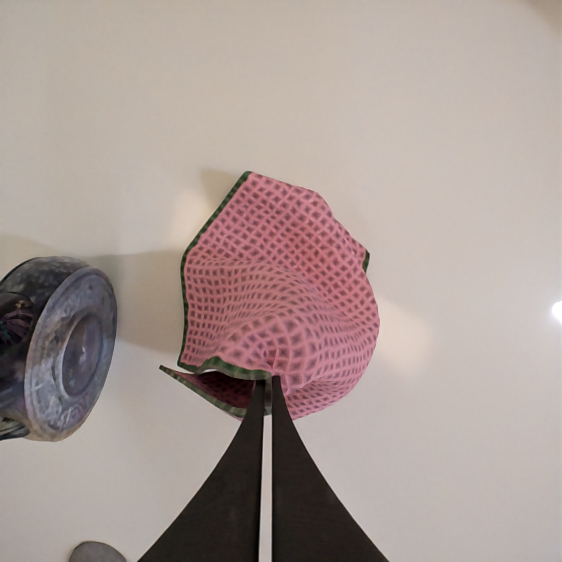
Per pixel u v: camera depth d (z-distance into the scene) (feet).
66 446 0.899
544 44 0.809
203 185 0.836
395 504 0.940
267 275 0.685
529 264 0.874
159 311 0.864
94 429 0.894
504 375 0.905
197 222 0.845
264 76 0.812
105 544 0.934
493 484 0.945
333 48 0.807
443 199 0.852
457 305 0.880
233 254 0.844
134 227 0.842
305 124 0.826
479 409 0.914
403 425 0.911
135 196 0.835
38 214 0.832
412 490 0.936
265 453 0.910
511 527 0.972
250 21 0.795
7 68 0.786
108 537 0.935
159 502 0.922
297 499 0.256
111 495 0.917
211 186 0.837
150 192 0.835
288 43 0.804
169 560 0.189
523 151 0.842
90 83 0.801
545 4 0.794
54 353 0.545
